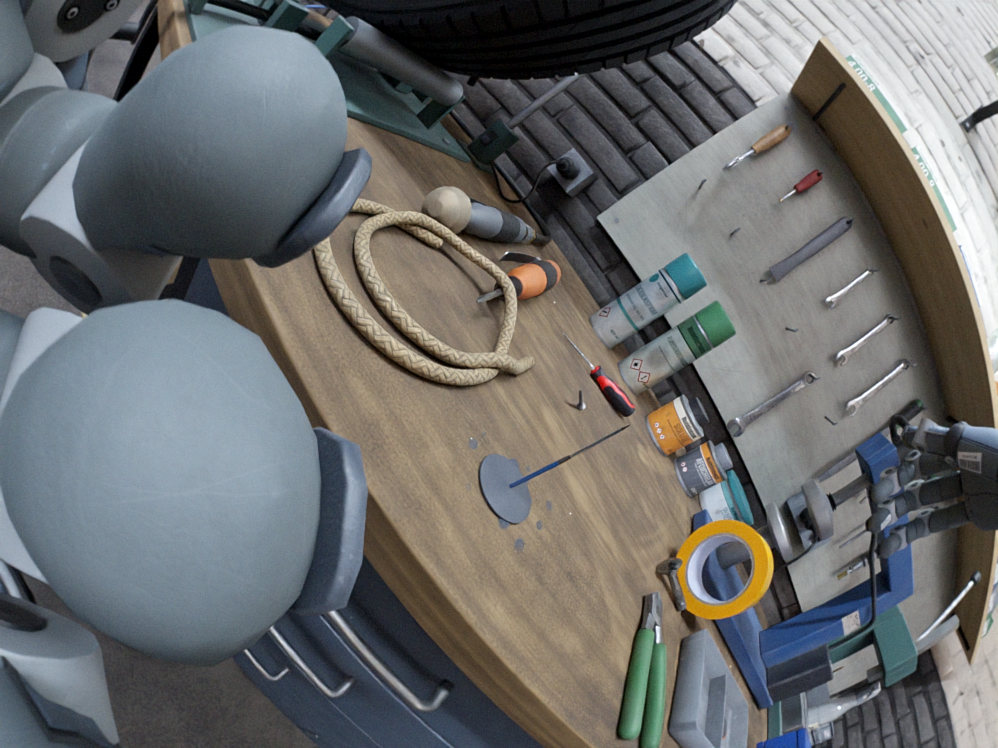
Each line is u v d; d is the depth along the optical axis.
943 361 0.459
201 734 0.435
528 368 0.364
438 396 0.257
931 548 0.524
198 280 0.245
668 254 0.714
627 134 0.696
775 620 0.776
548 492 0.297
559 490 0.310
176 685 0.473
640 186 0.702
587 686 0.206
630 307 0.624
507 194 0.727
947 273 0.346
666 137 0.667
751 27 0.501
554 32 0.303
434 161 0.508
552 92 0.599
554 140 0.758
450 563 0.191
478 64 0.394
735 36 0.527
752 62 0.535
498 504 0.240
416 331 0.256
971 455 0.164
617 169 0.727
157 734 0.352
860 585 0.412
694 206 0.669
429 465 0.219
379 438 0.201
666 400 0.799
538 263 0.469
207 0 0.202
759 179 0.599
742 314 0.680
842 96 0.374
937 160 0.381
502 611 0.197
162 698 0.425
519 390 0.345
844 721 0.581
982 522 0.151
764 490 0.727
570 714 0.181
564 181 0.730
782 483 0.707
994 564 0.279
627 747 0.192
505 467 0.265
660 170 0.693
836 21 0.388
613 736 0.191
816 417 0.651
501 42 0.328
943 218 0.301
